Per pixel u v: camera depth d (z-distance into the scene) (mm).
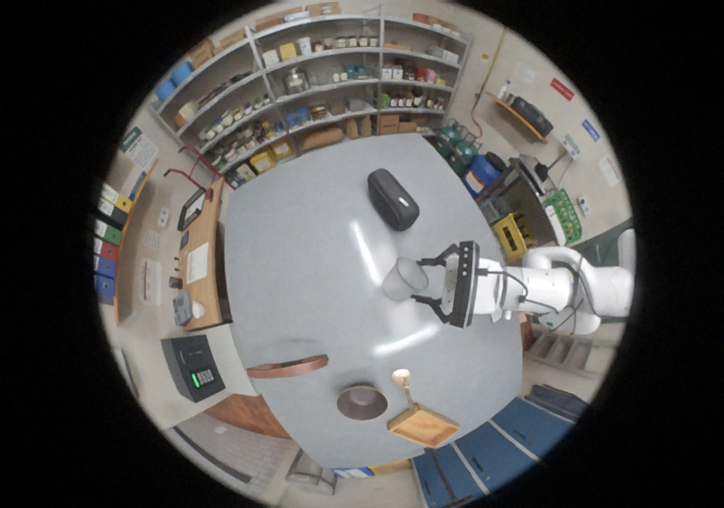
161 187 347
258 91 659
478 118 930
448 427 289
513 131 648
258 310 450
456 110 1117
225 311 948
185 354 277
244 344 412
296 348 419
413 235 510
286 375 273
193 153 596
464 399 337
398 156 613
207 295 502
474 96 748
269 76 546
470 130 1148
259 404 891
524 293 138
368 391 369
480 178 1093
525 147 630
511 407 324
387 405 302
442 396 354
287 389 371
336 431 317
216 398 372
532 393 355
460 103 985
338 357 413
